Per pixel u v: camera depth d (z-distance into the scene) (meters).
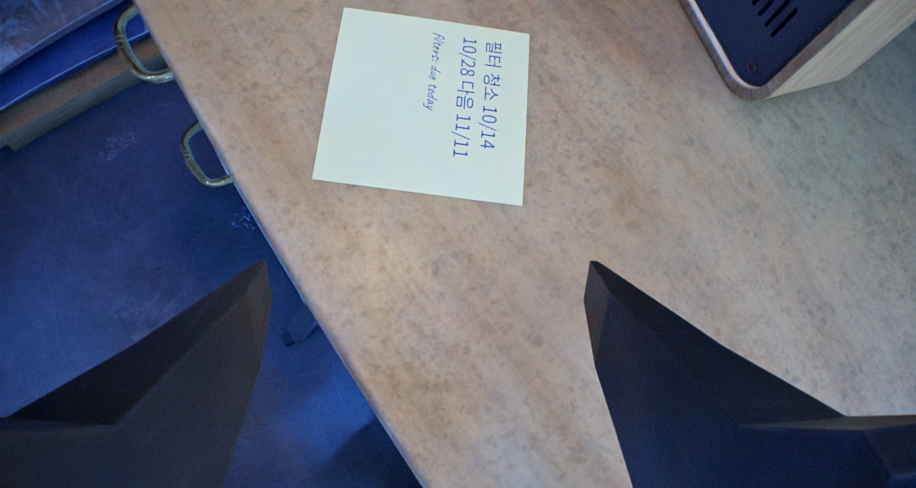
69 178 1.078
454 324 0.205
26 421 0.068
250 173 0.213
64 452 0.062
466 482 0.190
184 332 0.095
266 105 0.221
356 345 0.199
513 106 0.232
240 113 0.219
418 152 0.222
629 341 0.103
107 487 0.070
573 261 0.216
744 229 0.228
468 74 0.234
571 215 0.221
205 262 1.062
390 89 0.228
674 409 0.089
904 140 0.253
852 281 0.227
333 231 0.210
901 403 0.214
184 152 0.723
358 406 1.019
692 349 0.090
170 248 1.062
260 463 0.973
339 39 0.232
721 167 0.235
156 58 1.081
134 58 0.497
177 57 0.223
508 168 0.223
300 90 0.224
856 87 0.258
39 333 0.990
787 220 0.232
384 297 0.205
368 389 0.196
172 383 0.086
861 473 0.051
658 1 0.257
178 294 1.040
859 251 0.232
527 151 0.227
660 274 0.218
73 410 0.074
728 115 0.243
